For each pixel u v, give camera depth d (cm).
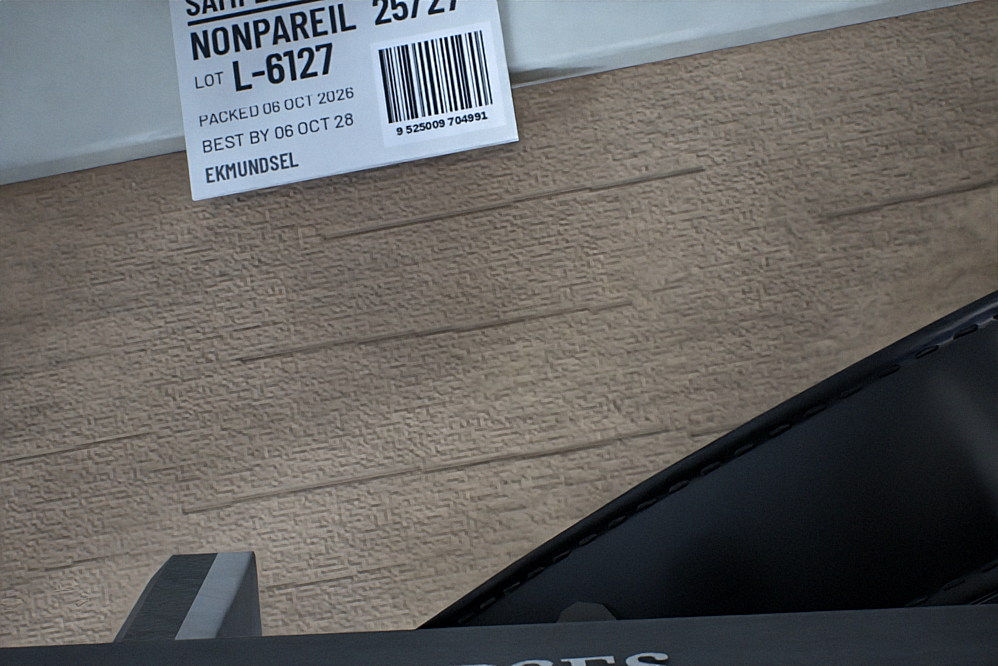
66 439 48.4
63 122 48.8
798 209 47.3
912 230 46.8
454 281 48.0
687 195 47.7
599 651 12.9
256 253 48.8
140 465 48.0
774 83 48.0
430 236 48.3
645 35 47.4
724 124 47.9
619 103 48.4
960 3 47.6
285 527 47.3
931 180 47.0
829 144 47.5
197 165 48.0
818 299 46.7
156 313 48.8
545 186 48.2
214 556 19.5
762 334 46.7
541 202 48.1
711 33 47.3
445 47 47.8
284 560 47.1
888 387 16.3
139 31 49.1
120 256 49.2
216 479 47.7
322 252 48.6
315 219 48.8
